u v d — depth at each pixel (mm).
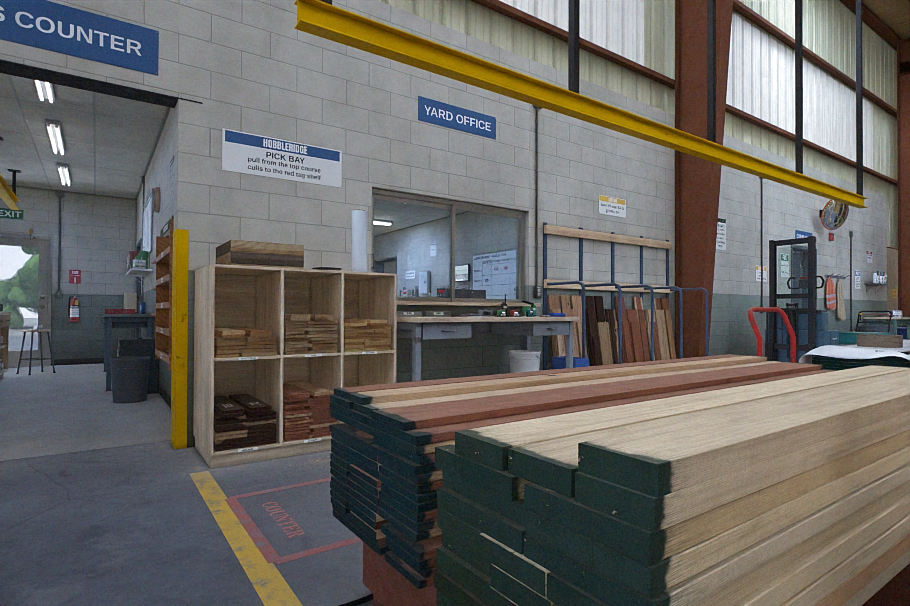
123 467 3095
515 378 1886
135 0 3393
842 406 1123
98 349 9166
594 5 6256
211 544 2079
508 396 1610
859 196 7194
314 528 2236
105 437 3825
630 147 6384
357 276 3845
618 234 6240
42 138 6180
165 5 3492
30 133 6007
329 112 4153
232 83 3733
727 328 7691
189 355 3563
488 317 4162
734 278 7817
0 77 4564
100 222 9194
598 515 754
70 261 8945
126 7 3364
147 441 3713
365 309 4167
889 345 3620
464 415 1329
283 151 3937
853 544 1092
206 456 3199
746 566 829
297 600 1678
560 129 5676
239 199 3756
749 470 830
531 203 5420
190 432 3563
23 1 3064
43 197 8740
